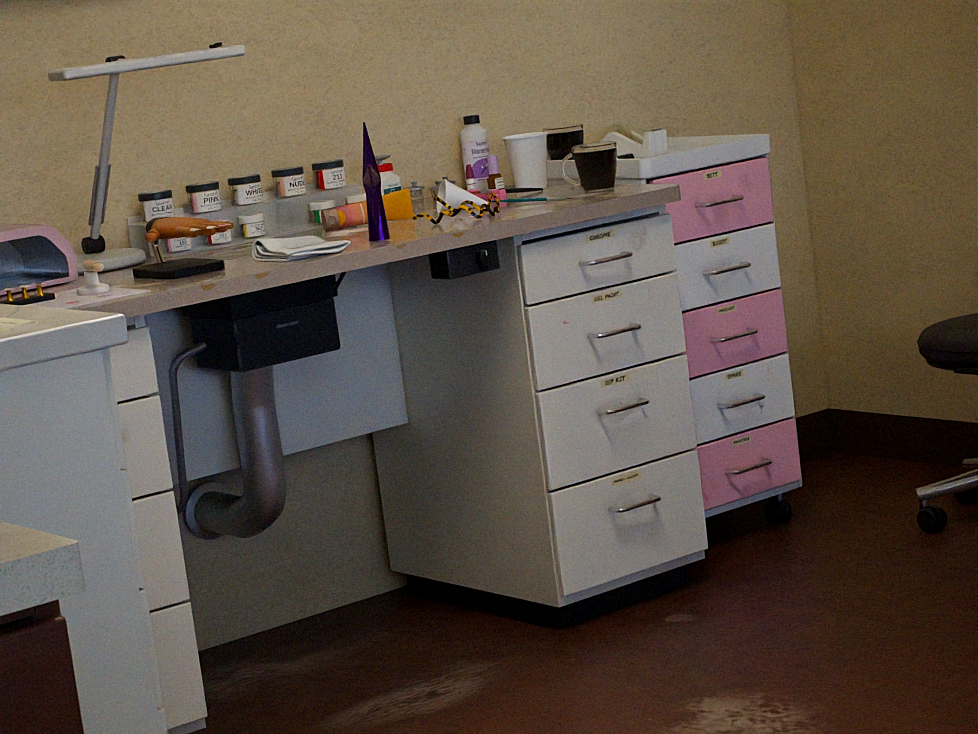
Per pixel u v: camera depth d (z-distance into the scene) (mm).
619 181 4465
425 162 4604
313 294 4008
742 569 4437
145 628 2304
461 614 4372
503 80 4712
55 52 4102
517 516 4196
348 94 4484
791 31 5191
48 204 4110
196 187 4200
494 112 4702
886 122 5020
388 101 4542
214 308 3950
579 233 4112
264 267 3740
